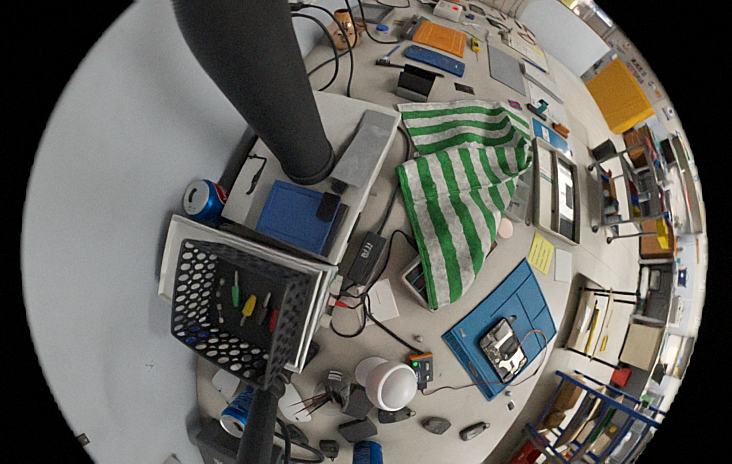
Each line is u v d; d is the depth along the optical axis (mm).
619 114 863
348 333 360
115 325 142
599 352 759
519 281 362
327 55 382
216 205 268
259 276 196
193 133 222
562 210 363
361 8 262
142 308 203
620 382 863
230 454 254
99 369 88
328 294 324
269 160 286
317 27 337
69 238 59
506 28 402
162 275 198
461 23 392
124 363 147
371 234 346
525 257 364
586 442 390
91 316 96
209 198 252
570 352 1121
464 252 313
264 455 113
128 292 172
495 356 350
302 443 336
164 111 148
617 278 1144
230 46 57
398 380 269
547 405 1101
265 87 101
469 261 306
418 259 331
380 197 368
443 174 345
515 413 351
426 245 332
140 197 169
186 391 313
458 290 313
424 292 327
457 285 311
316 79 379
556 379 1111
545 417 960
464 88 375
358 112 289
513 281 362
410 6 398
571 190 365
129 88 72
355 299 362
